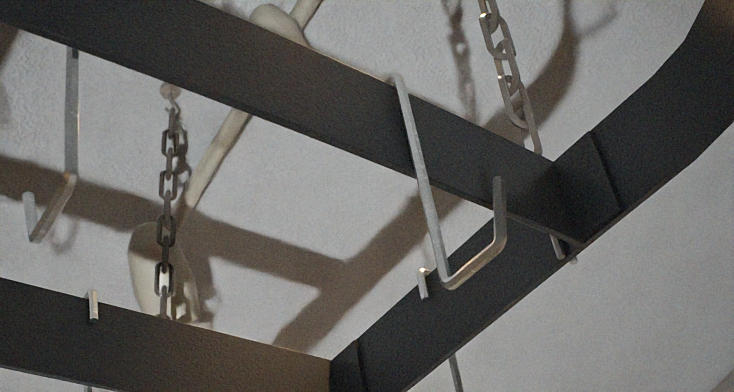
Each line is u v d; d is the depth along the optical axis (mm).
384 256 1439
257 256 1366
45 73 1070
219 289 1388
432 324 602
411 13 1161
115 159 1183
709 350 1868
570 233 511
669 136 482
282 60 428
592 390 1842
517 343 1675
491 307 563
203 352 609
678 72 481
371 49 1182
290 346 1514
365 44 1174
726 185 1548
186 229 1294
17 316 537
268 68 418
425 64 1221
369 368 644
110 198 1221
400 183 1349
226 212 1295
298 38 1002
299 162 1273
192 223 1290
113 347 568
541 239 541
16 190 1168
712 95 460
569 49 1268
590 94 1333
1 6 336
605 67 1306
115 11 374
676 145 478
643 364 1833
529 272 544
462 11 1180
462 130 496
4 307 534
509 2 1189
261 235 1341
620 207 498
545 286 1592
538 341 1689
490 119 1315
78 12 360
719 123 455
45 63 1062
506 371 1721
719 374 1940
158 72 372
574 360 1758
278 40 434
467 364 1675
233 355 623
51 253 1252
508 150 516
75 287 1304
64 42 351
